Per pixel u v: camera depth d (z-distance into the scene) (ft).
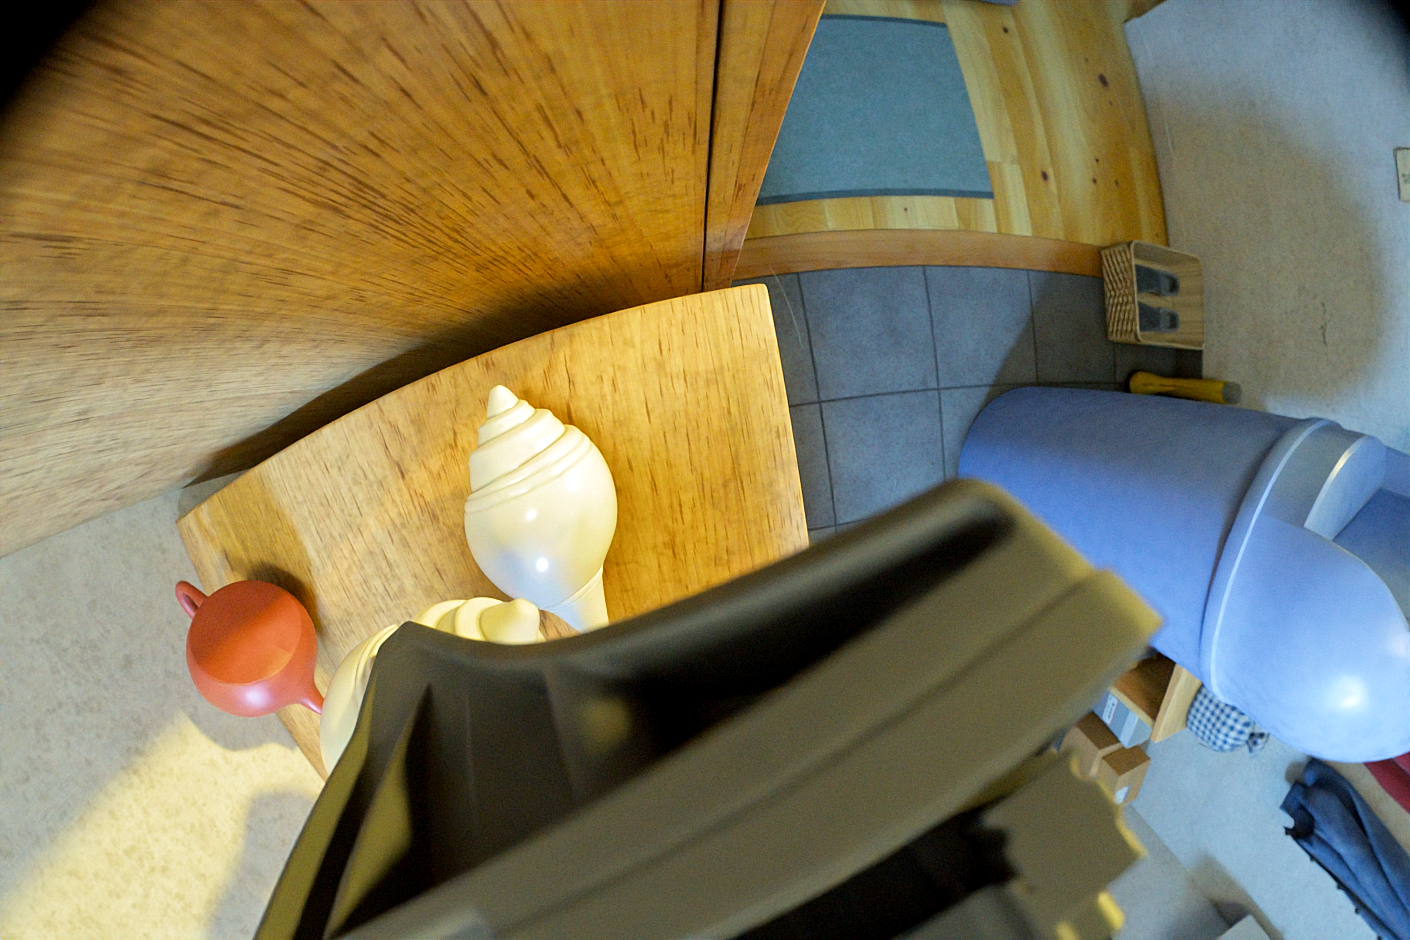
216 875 0.521
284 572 0.655
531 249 0.390
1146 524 1.730
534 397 0.598
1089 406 2.243
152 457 0.353
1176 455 1.570
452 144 0.174
